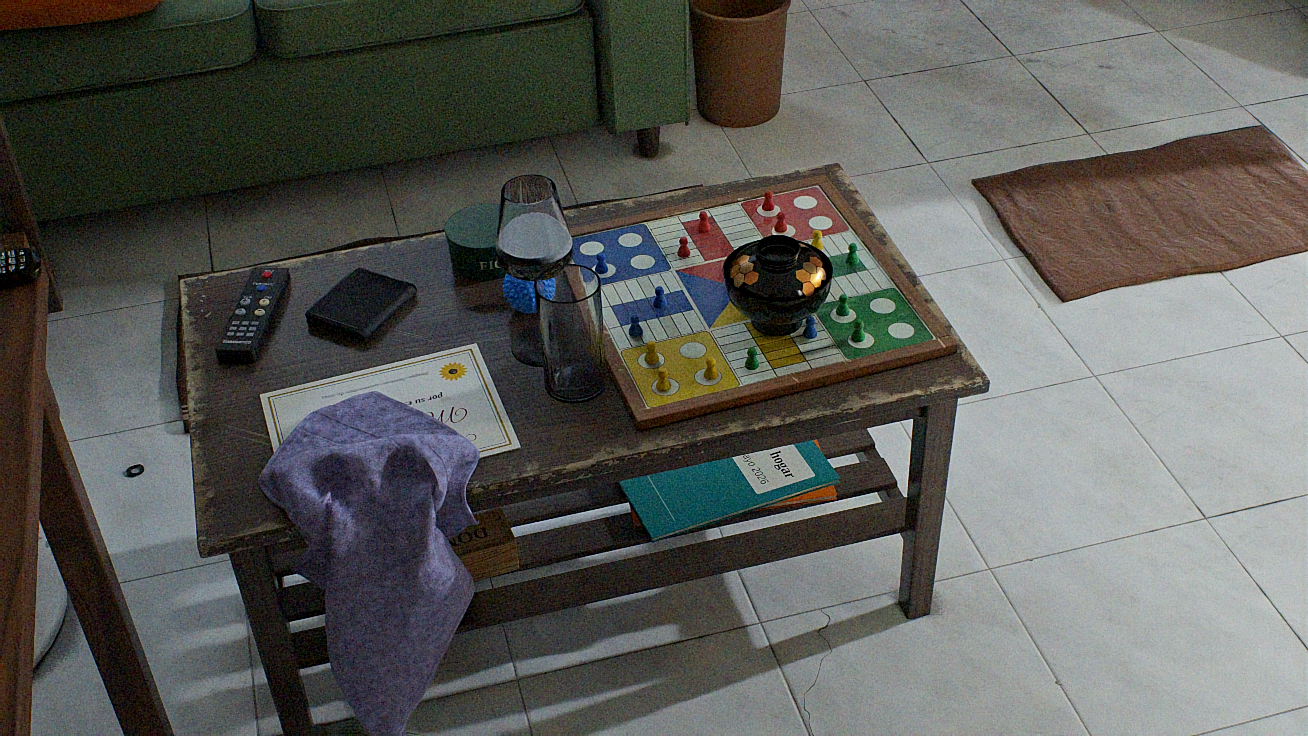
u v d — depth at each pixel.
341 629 1.708
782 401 1.801
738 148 3.025
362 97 2.745
